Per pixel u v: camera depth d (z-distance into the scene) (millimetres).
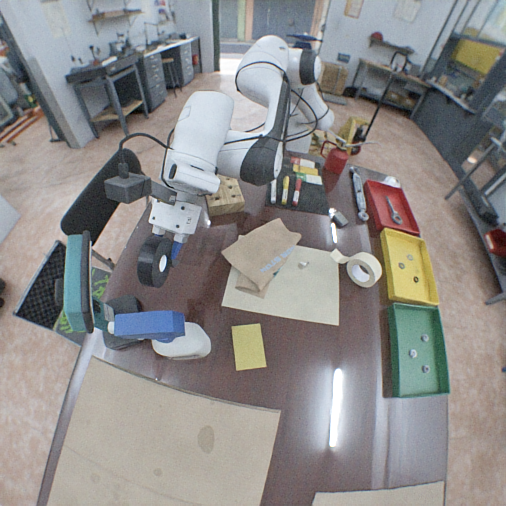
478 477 644
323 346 452
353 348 449
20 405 834
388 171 2077
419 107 2970
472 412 866
